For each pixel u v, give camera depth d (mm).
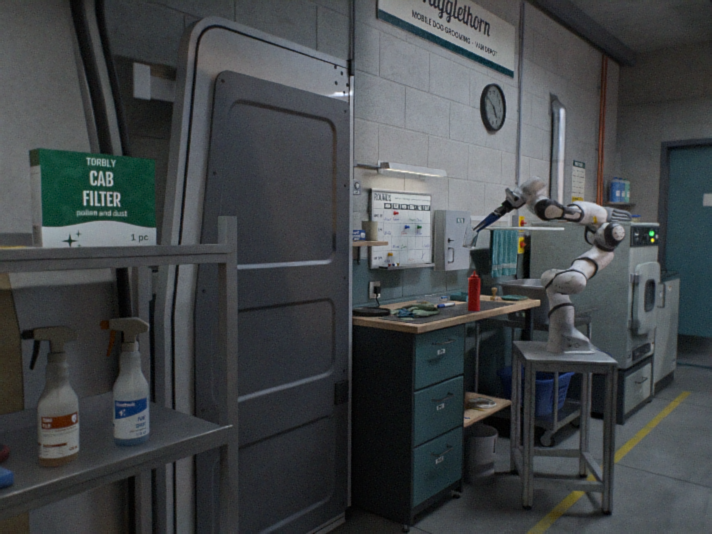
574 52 4915
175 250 1188
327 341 2421
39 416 1133
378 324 2545
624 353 3898
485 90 3763
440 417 2639
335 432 2473
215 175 1937
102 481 1099
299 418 2301
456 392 2737
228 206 1997
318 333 2376
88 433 1320
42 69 1442
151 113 2036
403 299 3231
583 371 2655
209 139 1924
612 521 2632
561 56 4714
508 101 4060
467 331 3787
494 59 3852
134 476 1719
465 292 3407
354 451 2681
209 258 1254
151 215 1278
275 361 2200
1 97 1386
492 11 3824
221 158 1952
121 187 1228
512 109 4112
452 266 3455
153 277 1851
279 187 2173
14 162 1430
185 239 1874
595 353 2810
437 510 2713
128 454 1199
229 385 1310
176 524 1898
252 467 2138
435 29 3313
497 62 3885
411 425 2471
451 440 2723
